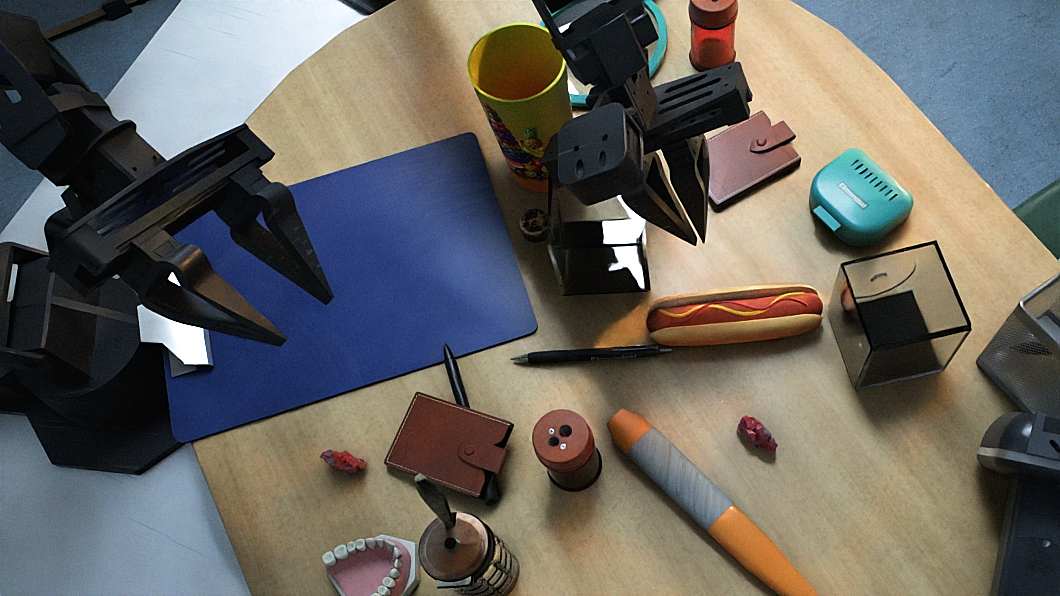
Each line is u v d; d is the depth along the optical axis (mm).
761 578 625
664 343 693
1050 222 1027
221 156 547
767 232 749
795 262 736
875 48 1766
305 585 656
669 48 831
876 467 664
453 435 674
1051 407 637
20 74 450
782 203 759
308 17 981
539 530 661
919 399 683
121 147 483
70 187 500
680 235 637
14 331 684
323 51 856
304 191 790
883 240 738
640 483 670
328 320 738
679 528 655
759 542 629
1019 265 721
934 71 1735
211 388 720
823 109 793
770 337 692
